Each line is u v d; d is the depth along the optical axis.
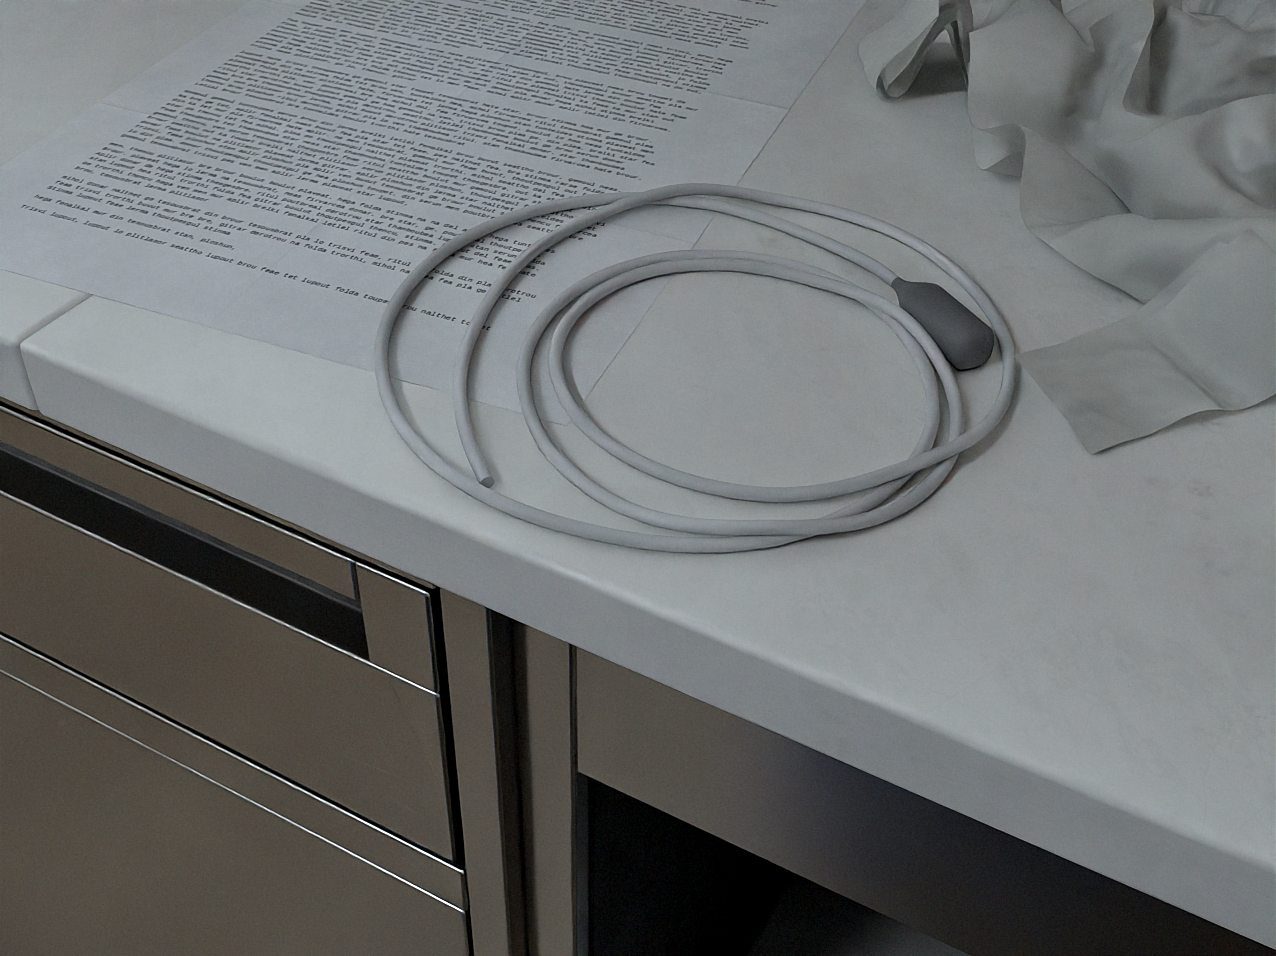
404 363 0.461
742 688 0.386
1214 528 0.414
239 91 0.596
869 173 0.561
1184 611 0.389
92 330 0.470
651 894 0.657
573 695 0.485
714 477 0.425
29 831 0.788
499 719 0.497
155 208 0.526
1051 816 0.356
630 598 0.388
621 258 0.510
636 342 0.474
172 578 0.545
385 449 0.430
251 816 0.637
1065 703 0.364
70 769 0.708
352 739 0.549
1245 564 0.404
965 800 0.368
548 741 0.507
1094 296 0.502
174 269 0.497
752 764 0.457
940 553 0.403
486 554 0.407
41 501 0.570
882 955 0.805
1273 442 0.444
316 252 0.508
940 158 0.571
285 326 0.474
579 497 0.416
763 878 0.873
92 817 0.730
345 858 0.615
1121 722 0.360
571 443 0.434
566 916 0.573
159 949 0.796
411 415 0.442
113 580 0.569
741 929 0.847
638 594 0.388
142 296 0.484
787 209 0.539
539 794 0.530
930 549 0.405
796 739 0.387
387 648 0.500
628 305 0.489
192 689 0.590
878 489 0.416
